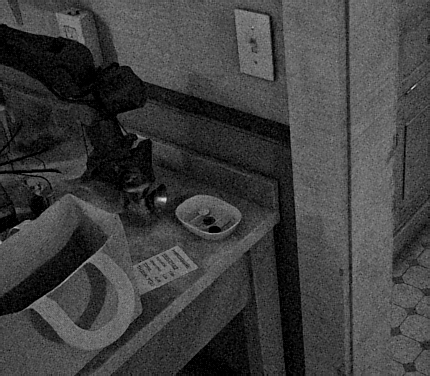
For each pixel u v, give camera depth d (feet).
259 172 4.682
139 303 4.044
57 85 4.171
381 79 4.140
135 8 4.641
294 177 4.405
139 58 4.860
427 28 7.583
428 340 7.596
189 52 4.533
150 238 4.606
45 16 5.281
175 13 4.439
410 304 8.014
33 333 3.526
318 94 3.968
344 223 4.360
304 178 4.356
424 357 7.430
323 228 4.469
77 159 5.413
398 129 7.714
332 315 4.832
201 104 4.675
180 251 4.472
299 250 4.712
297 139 4.233
